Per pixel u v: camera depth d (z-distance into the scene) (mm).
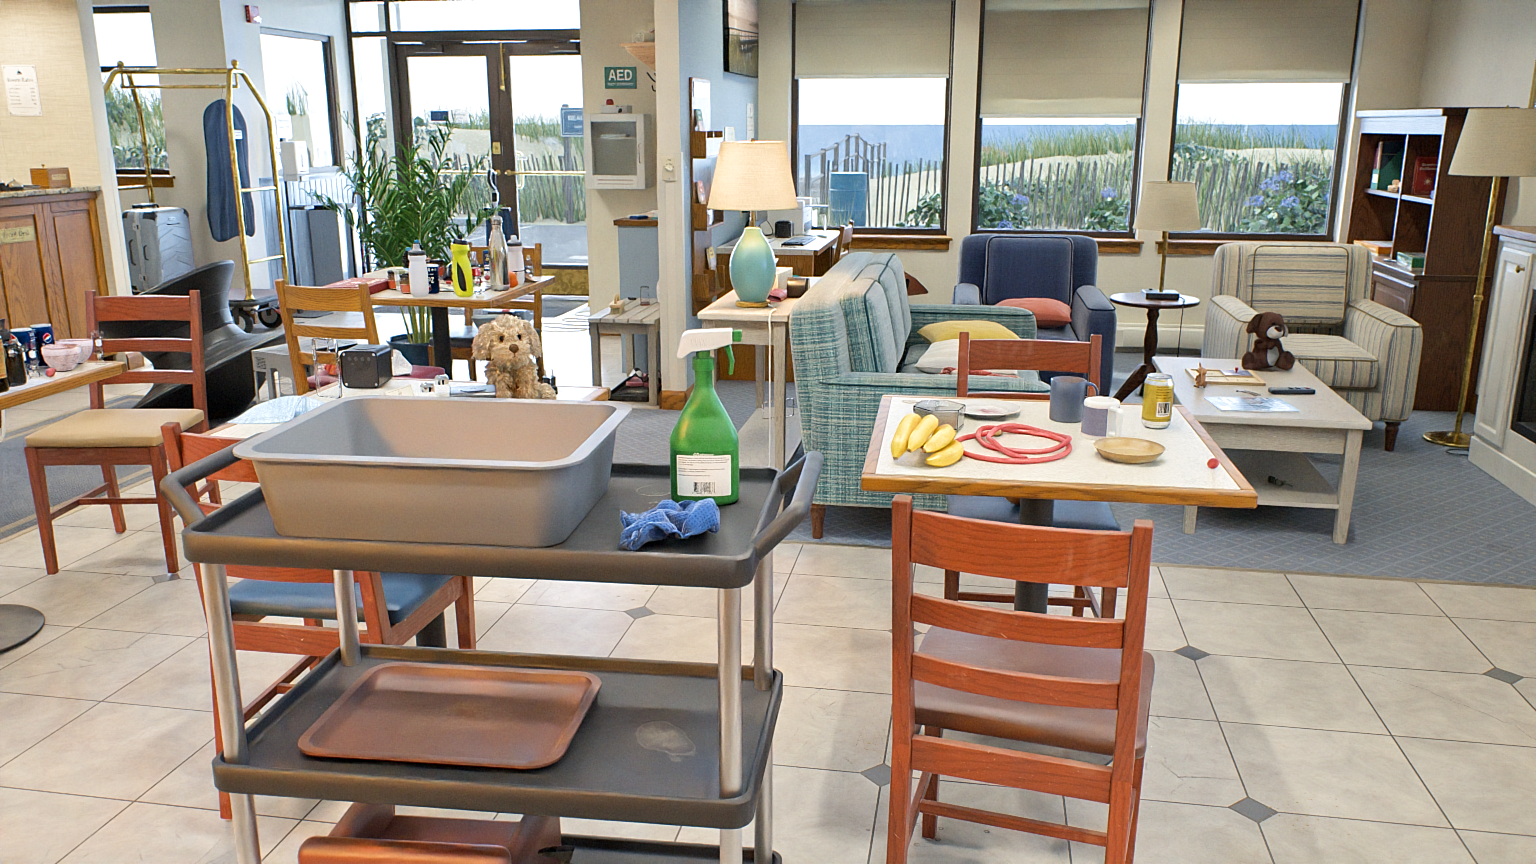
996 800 2599
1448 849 2423
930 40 7549
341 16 9790
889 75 7638
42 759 2766
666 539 1668
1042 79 7489
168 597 3714
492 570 1578
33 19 6689
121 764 2744
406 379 3280
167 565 3890
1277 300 5784
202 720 2947
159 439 3790
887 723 2933
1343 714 2978
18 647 3358
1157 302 6014
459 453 1940
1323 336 5673
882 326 4214
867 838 2460
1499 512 4530
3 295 6274
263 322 8602
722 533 1693
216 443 2260
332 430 1878
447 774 1735
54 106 6800
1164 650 3341
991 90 7559
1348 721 2943
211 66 8365
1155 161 7416
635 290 6928
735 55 6806
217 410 5832
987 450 2567
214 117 7933
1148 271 7589
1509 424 4874
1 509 4562
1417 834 2475
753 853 2118
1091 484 2323
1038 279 6215
